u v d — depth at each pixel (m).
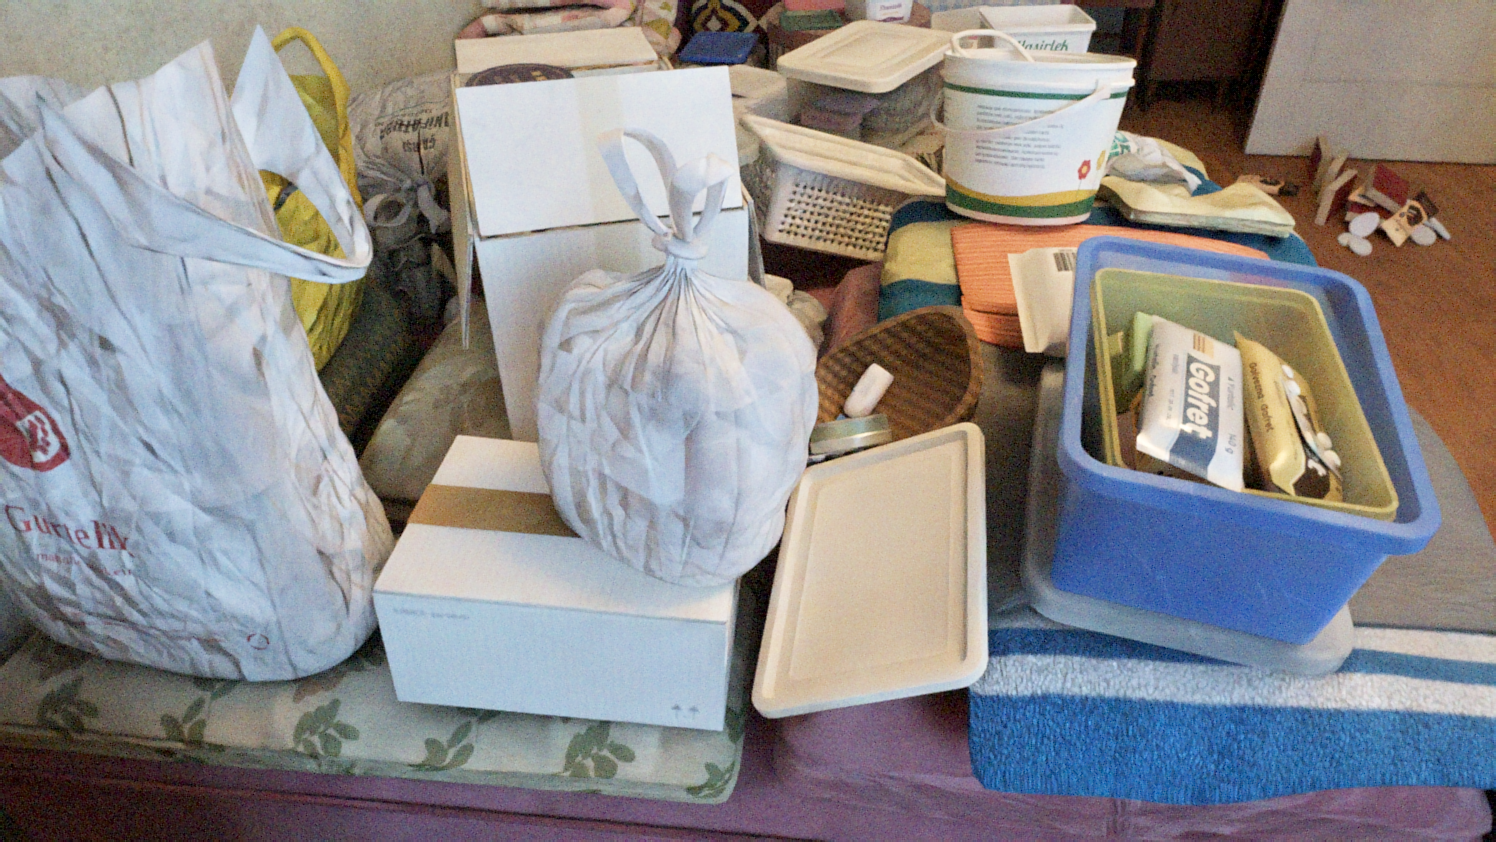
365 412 1.092
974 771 0.634
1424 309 2.403
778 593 0.706
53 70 0.938
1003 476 0.771
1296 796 0.681
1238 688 0.623
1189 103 3.618
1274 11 3.519
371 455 0.979
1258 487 0.632
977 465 0.699
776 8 2.030
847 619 0.661
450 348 1.089
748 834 0.768
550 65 0.996
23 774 0.823
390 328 1.178
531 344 0.817
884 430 0.800
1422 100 3.011
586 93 0.739
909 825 0.755
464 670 0.730
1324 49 2.988
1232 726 0.618
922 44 1.659
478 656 0.720
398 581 0.694
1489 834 0.737
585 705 0.742
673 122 0.760
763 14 2.217
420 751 0.766
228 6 1.188
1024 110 0.937
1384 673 0.628
